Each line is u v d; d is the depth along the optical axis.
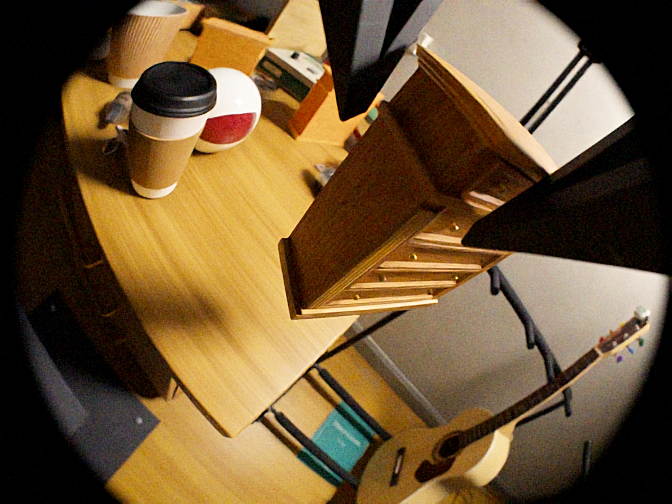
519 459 0.939
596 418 0.653
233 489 0.625
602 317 0.576
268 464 0.734
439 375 1.006
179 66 0.152
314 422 0.905
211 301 0.201
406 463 0.706
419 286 0.129
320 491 0.755
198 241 0.219
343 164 0.098
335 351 0.917
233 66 0.284
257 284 0.231
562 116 0.471
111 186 0.189
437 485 0.555
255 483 0.672
